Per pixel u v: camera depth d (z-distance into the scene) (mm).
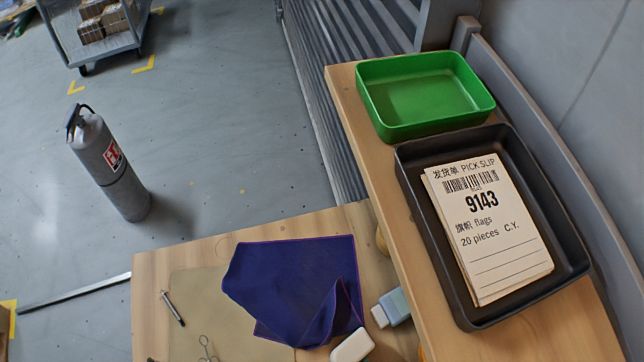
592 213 320
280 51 2578
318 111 1899
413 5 639
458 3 486
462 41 494
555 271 322
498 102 458
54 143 2063
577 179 336
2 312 1301
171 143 2057
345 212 828
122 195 1569
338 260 759
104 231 1702
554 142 364
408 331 673
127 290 1528
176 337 647
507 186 374
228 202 1830
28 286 1475
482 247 331
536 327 293
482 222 347
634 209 293
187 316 674
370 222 814
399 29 725
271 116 2186
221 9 2974
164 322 666
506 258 324
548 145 376
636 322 260
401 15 675
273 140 2075
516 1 415
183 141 2066
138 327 654
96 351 1342
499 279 312
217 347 642
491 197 365
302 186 1896
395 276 740
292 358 637
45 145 2053
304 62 2105
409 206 361
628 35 258
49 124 2173
